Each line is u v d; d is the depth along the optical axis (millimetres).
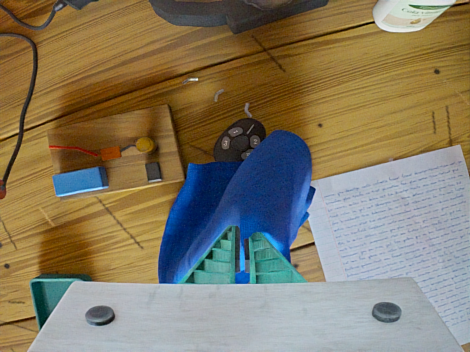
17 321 366
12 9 362
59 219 361
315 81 354
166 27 358
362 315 74
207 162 357
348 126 353
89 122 344
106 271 360
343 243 353
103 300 81
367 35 352
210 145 357
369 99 352
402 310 75
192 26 357
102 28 359
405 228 351
